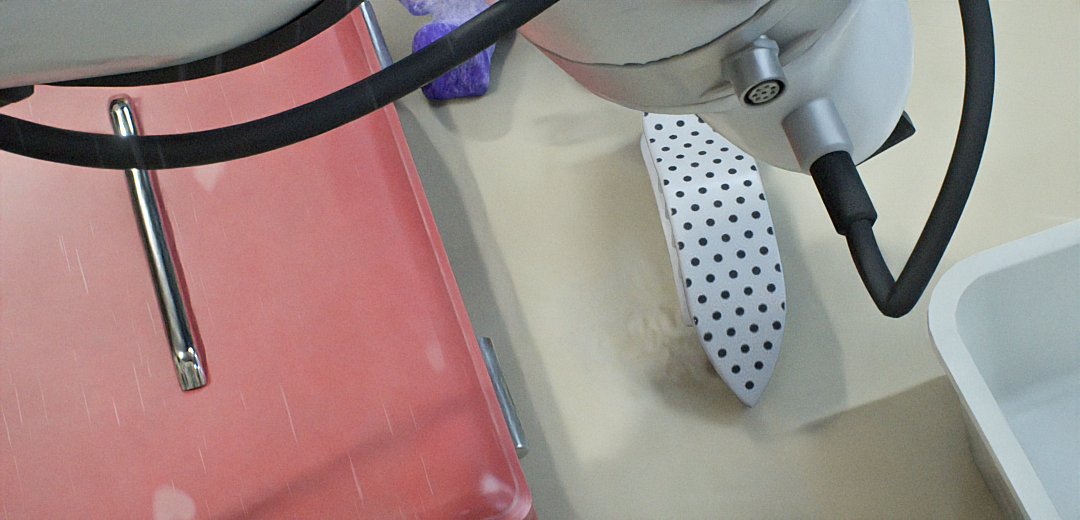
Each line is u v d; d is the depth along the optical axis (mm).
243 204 674
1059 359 710
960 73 796
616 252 759
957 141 400
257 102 695
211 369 642
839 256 755
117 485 623
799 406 723
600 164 779
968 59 399
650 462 714
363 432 629
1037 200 765
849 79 432
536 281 753
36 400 639
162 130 691
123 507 619
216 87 699
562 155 782
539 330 743
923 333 737
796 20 405
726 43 400
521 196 773
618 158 780
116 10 266
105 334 650
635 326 742
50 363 645
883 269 413
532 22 396
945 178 402
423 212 676
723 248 708
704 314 704
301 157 683
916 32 807
